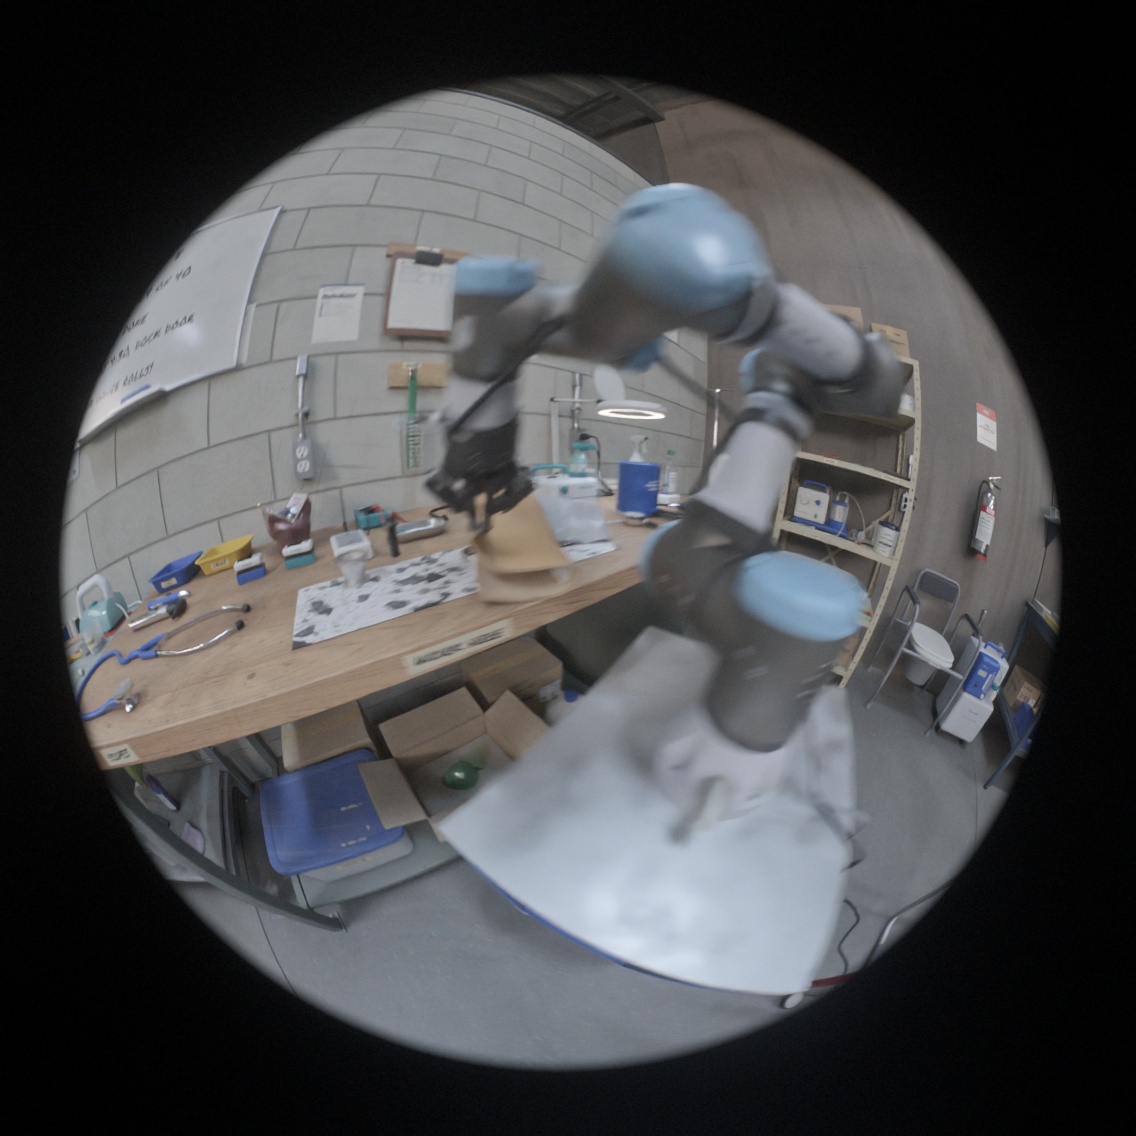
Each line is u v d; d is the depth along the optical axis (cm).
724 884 12.6
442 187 40.6
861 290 65.5
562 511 58.3
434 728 74.7
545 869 15.6
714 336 12.0
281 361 45.6
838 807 14.9
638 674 37.2
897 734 78.2
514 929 43.2
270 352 41.8
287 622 27.3
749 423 23.0
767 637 15.0
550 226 72.3
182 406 27.4
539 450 113.2
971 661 47.7
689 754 21.7
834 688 30.3
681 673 37.0
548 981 27.0
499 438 24.4
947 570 80.9
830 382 13.8
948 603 81.4
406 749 67.1
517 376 21.2
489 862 15.8
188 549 41.1
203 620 23.8
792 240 78.4
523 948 37.4
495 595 34.0
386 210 37.0
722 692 18.6
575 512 59.4
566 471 91.3
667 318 10.8
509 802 21.2
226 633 22.0
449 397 21.9
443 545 53.6
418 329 65.7
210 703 13.5
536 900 13.1
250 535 50.8
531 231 69.8
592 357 19.1
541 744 27.4
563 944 39.1
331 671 21.6
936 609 89.6
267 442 51.9
